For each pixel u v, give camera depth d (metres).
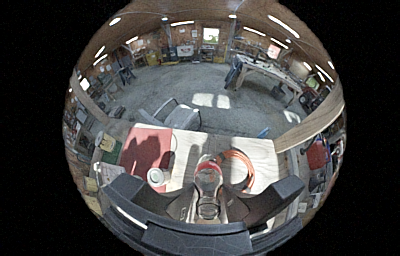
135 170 0.292
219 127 1.611
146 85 2.532
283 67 3.063
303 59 1.821
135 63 3.793
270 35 1.863
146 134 0.407
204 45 3.458
